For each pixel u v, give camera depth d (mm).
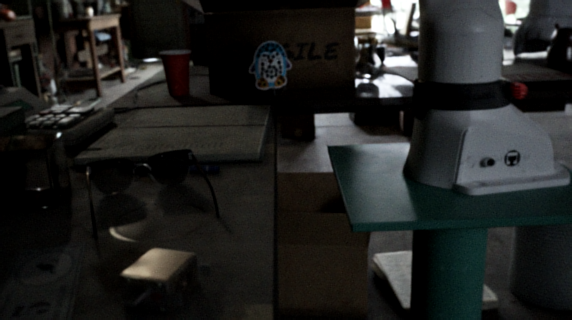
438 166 731
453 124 710
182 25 8770
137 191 703
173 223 599
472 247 771
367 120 4109
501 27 695
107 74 6035
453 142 711
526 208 653
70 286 472
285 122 3787
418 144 757
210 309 432
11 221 622
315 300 1683
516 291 1758
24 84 4624
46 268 506
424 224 630
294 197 1895
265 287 461
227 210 630
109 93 5915
